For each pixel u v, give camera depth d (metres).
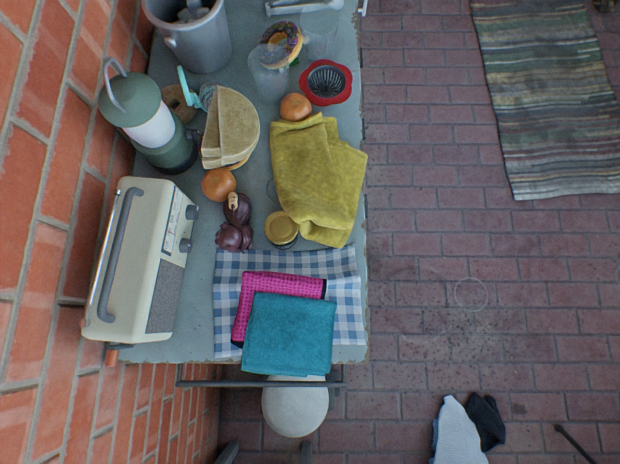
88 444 0.582
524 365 1.421
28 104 0.459
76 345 0.551
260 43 0.751
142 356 0.618
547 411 1.377
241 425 1.365
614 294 1.493
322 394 1.086
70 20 0.536
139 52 0.743
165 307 0.570
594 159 1.648
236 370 1.417
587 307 1.482
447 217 1.581
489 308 1.480
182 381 0.687
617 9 1.879
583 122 1.698
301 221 0.619
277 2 0.788
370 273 1.517
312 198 0.651
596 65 1.777
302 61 0.776
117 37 0.662
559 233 1.564
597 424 1.366
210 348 0.621
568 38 1.823
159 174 0.707
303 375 0.628
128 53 0.706
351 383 1.404
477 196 1.607
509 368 1.418
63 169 0.522
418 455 1.339
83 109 0.566
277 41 0.763
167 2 0.705
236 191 0.697
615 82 1.762
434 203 1.599
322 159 0.676
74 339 0.547
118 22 0.665
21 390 0.450
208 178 0.651
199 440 1.137
